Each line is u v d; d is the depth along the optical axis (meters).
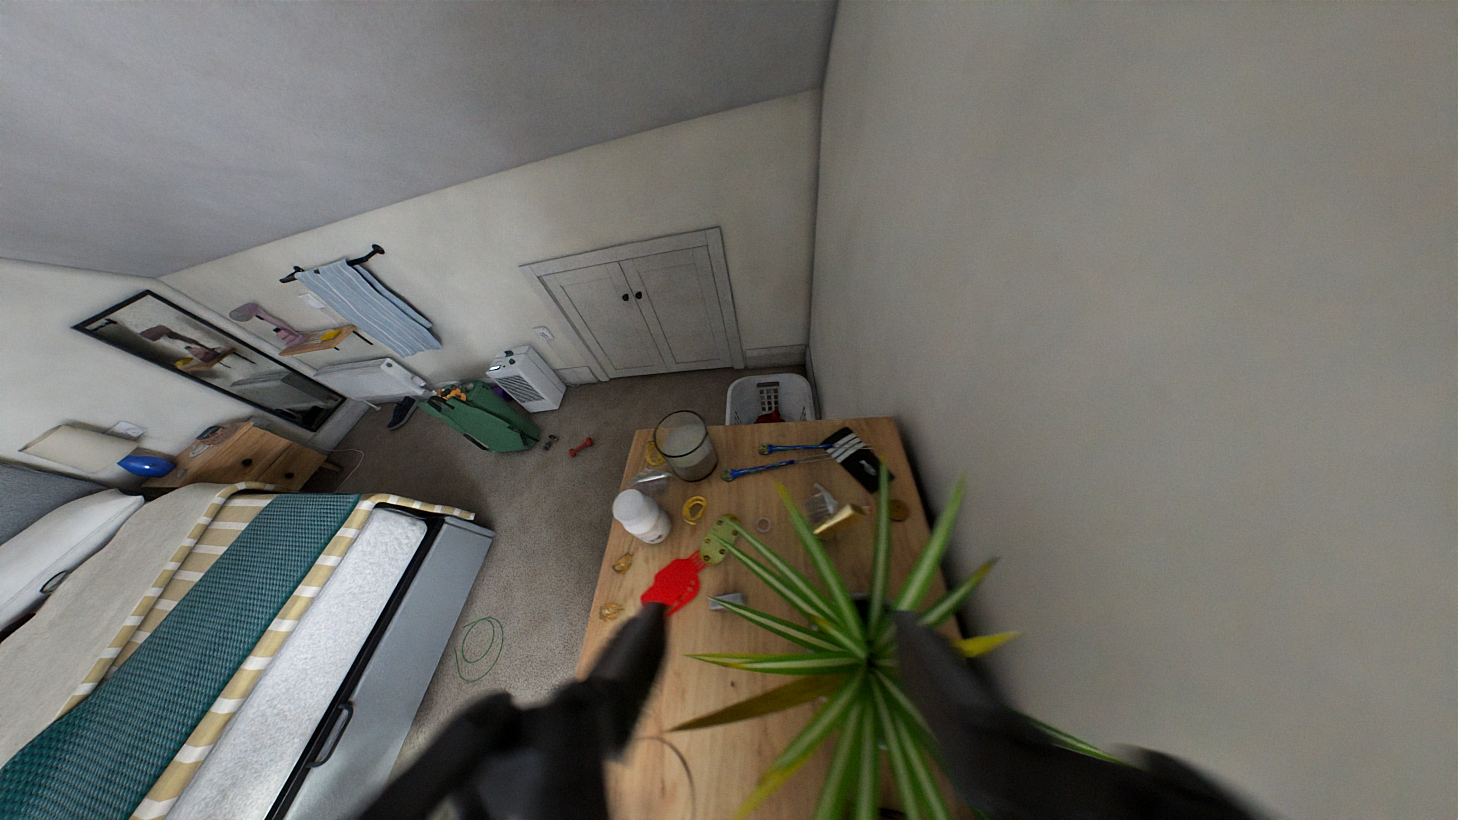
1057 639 0.222
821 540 0.394
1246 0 0.114
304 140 0.880
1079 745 0.147
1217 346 0.131
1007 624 0.274
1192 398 0.141
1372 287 0.094
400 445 2.155
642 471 0.483
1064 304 0.204
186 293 1.691
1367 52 0.091
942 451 0.378
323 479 2.110
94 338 1.450
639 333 1.759
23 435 1.287
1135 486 0.167
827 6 0.675
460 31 0.654
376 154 0.968
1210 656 0.138
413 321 1.624
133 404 1.541
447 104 0.826
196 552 1.069
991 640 0.143
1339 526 0.102
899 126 0.427
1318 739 0.108
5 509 1.208
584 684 0.070
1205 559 0.139
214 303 1.743
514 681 1.169
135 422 1.543
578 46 0.715
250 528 1.058
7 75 0.619
